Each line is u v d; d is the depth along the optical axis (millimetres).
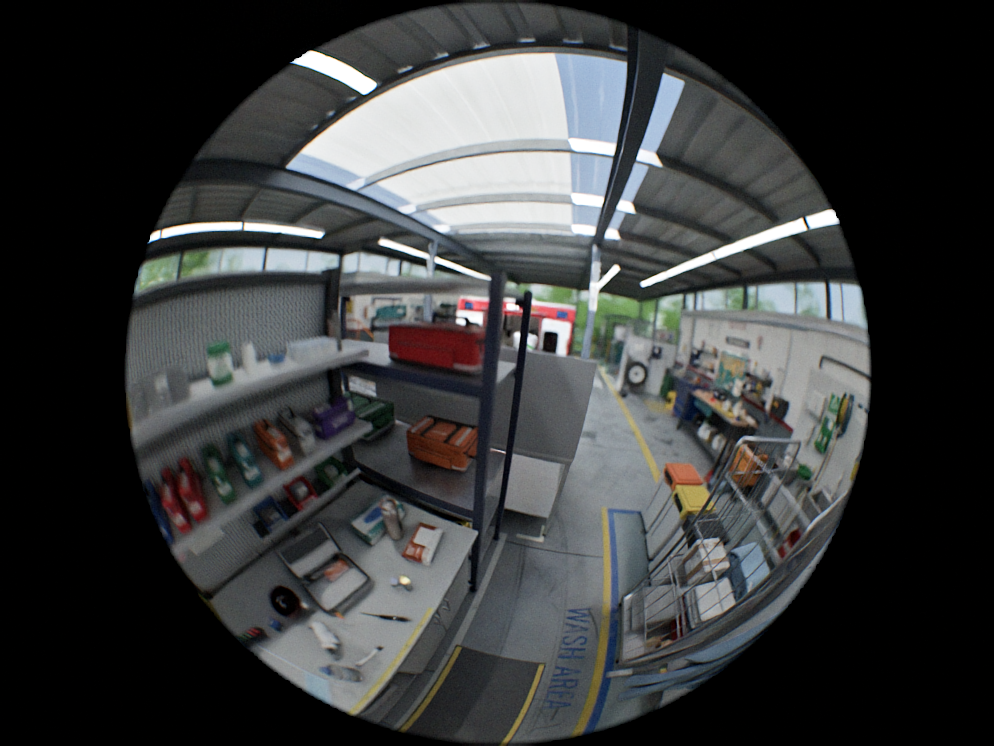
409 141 1307
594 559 1427
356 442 1324
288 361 571
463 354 948
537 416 1465
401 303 6357
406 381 825
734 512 1458
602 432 3713
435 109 912
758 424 1878
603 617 866
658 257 3818
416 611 456
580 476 2579
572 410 1388
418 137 1269
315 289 711
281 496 589
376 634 315
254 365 420
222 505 229
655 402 5372
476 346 938
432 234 3816
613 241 3652
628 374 5662
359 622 337
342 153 1210
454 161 1756
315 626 217
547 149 1317
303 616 240
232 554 226
